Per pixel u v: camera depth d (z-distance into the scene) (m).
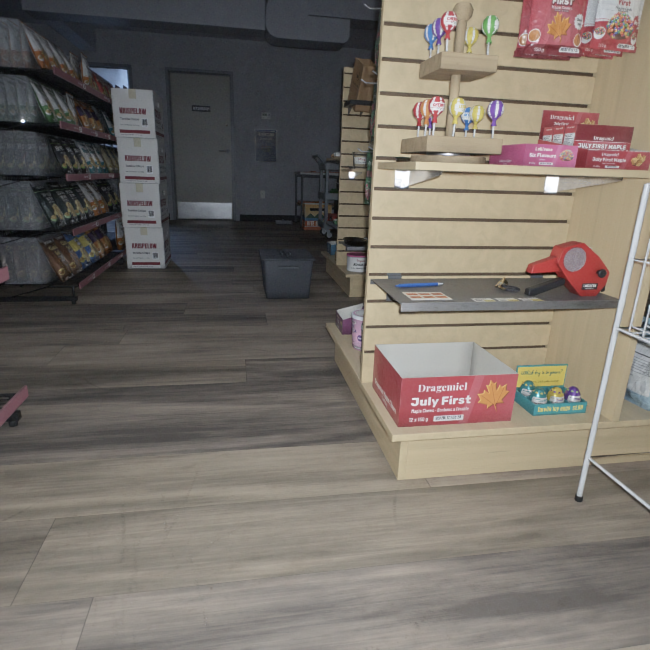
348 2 4.586
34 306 2.650
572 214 1.396
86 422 1.475
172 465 1.276
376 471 1.280
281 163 7.304
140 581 0.916
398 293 1.199
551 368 1.365
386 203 1.300
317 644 0.805
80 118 3.070
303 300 2.963
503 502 1.174
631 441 1.342
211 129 7.099
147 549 0.993
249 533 1.046
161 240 3.699
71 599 0.873
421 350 1.414
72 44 6.415
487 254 1.394
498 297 1.194
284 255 3.018
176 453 1.330
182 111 6.964
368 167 1.838
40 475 1.217
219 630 0.824
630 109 1.184
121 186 3.534
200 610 0.860
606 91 1.259
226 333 2.319
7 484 1.179
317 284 3.399
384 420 1.230
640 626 0.858
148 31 6.475
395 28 1.177
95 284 3.185
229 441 1.398
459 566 0.977
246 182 7.300
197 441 1.392
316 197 7.541
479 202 1.344
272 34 4.555
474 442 1.252
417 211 1.321
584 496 1.207
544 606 0.892
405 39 1.188
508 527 1.091
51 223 2.608
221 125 7.106
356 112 3.015
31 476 1.212
